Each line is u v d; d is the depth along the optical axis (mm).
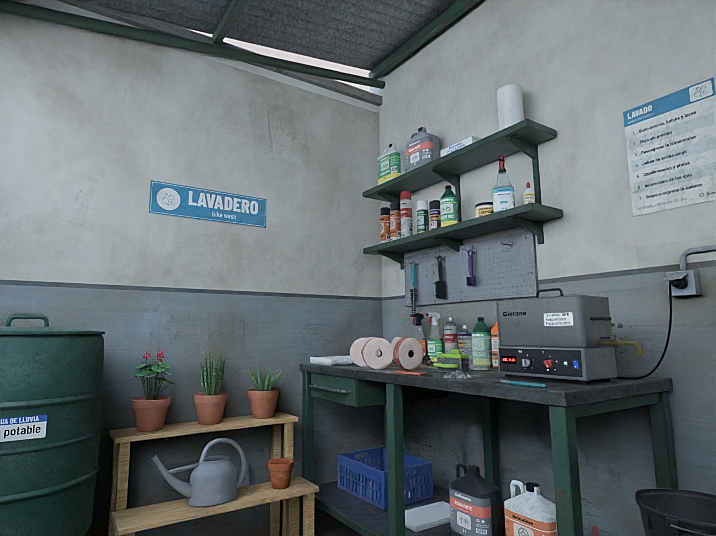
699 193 1572
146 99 2346
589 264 1876
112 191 2205
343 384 2157
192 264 2370
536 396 1310
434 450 2521
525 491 1624
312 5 2437
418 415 2647
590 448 1817
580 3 1996
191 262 2368
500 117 2108
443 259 2541
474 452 2292
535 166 2109
